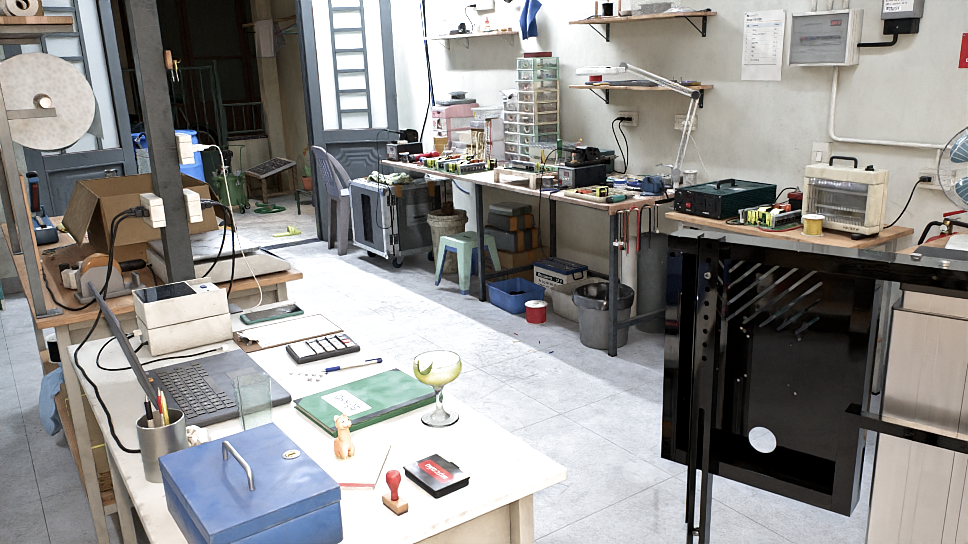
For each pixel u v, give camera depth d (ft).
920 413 3.848
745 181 11.566
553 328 13.341
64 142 6.488
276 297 7.615
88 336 6.216
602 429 9.719
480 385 11.146
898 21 9.331
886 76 9.732
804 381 4.294
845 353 4.116
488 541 4.213
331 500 3.469
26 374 12.162
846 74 10.160
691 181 12.327
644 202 11.413
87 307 6.657
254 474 3.598
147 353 5.993
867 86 9.957
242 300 7.473
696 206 10.875
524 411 10.285
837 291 4.066
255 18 26.354
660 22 12.603
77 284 6.904
